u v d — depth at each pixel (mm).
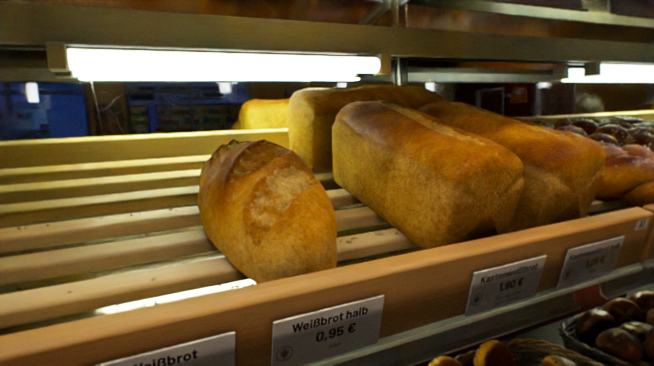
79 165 594
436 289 377
